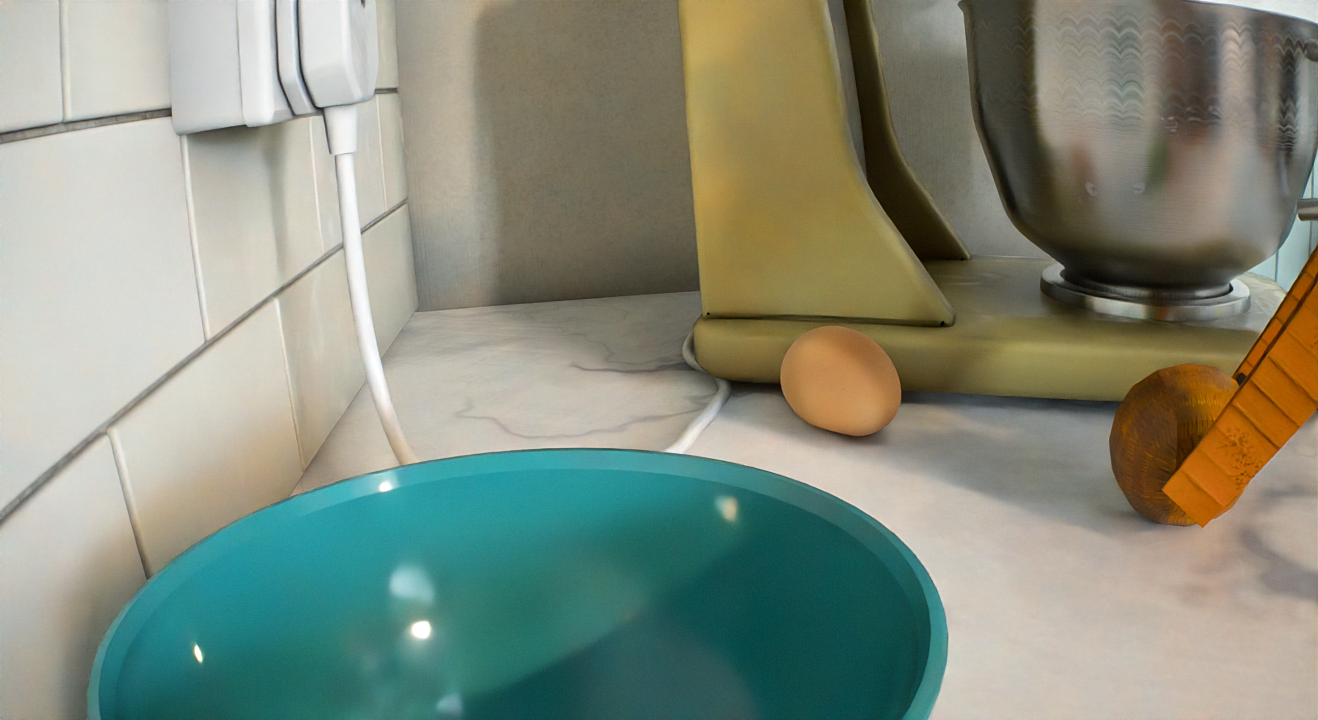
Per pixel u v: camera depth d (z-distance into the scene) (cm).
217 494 29.0
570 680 22.5
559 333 59.9
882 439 40.3
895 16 64.7
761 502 21.2
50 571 18.1
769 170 44.6
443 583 22.8
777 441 40.9
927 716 12.7
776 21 42.4
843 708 18.0
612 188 67.0
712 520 22.1
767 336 45.7
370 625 21.8
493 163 65.9
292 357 38.4
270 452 34.7
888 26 64.9
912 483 35.8
